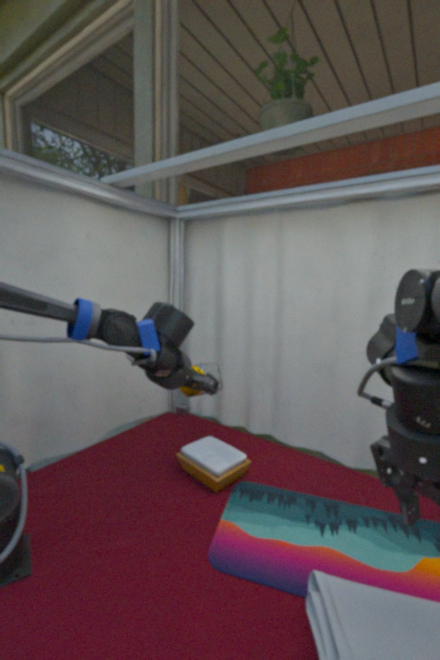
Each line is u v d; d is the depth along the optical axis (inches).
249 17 66.16
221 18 35.57
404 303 10.74
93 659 12.62
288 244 28.35
